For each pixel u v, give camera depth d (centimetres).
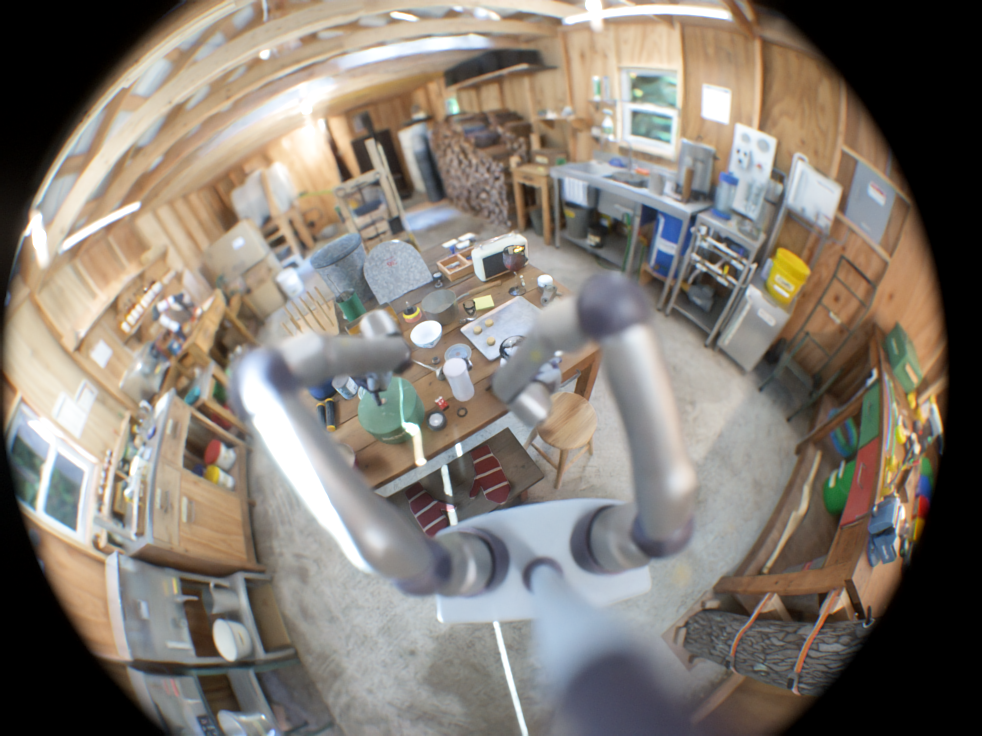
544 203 236.0
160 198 139.9
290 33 38.6
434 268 143.2
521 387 47.8
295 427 26.0
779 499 85.4
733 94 59.4
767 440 108.6
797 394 98.2
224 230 353.0
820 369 89.8
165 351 135.5
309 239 429.7
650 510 29.9
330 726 49.2
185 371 148.7
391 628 96.8
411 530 35.2
